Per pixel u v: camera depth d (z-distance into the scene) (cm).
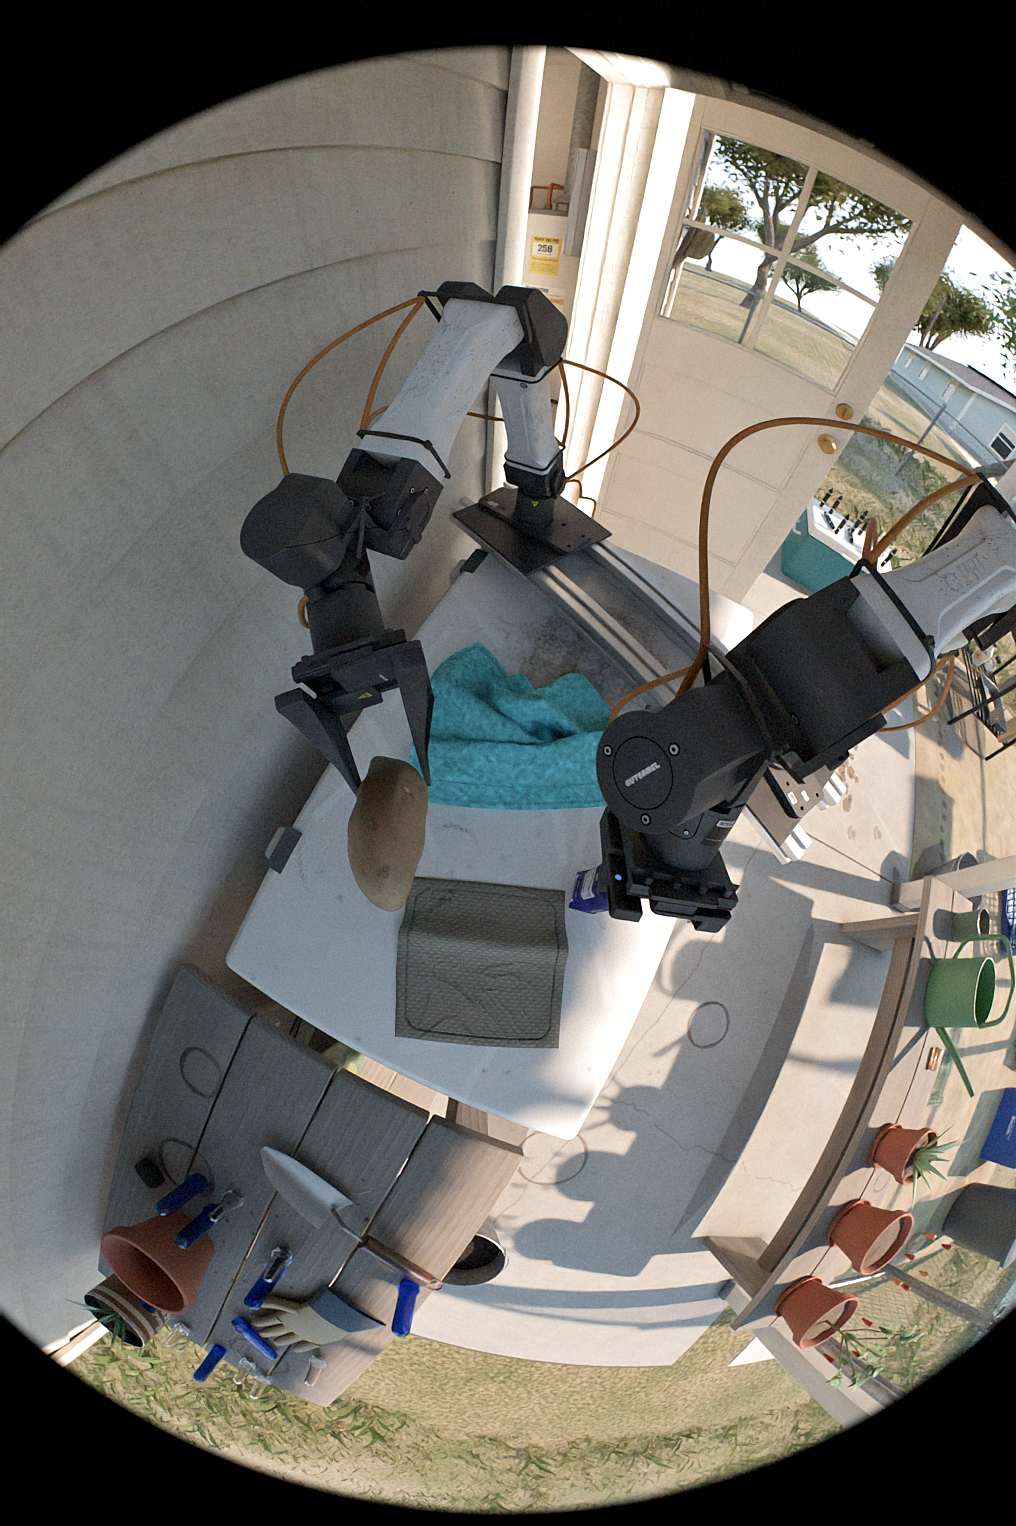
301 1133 42.0
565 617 64.5
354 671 27.4
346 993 46.6
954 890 95.1
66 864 28.6
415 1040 45.4
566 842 54.3
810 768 19.3
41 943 26.0
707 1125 109.9
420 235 23.5
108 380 13.4
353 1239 36.3
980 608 13.8
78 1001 32.1
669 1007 124.4
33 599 17.8
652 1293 82.0
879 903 137.9
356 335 30.4
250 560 38.9
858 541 160.9
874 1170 64.5
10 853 21.8
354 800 54.5
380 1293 32.5
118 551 23.3
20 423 9.1
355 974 47.5
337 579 28.9
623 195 42.7
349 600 29.0
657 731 18.4
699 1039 120.8
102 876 34.6
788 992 126.1
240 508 33.9
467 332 23.5
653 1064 117.9
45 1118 23.8
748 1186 99.7
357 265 22.7
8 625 16.5
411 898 50.8
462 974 48.3
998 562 12.9
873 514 238.4
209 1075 43.1
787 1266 54.5
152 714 35.1
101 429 15.7
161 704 35.9
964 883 100.4
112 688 29.3
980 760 168.3
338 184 11.6
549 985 48.3
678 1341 67.9
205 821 51.0
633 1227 95.5
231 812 55.8
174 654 35.0
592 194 45.4
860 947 131.7
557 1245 92.8
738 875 139.8
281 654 52.3
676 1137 108.6
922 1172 45.2
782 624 18.0
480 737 55.6
